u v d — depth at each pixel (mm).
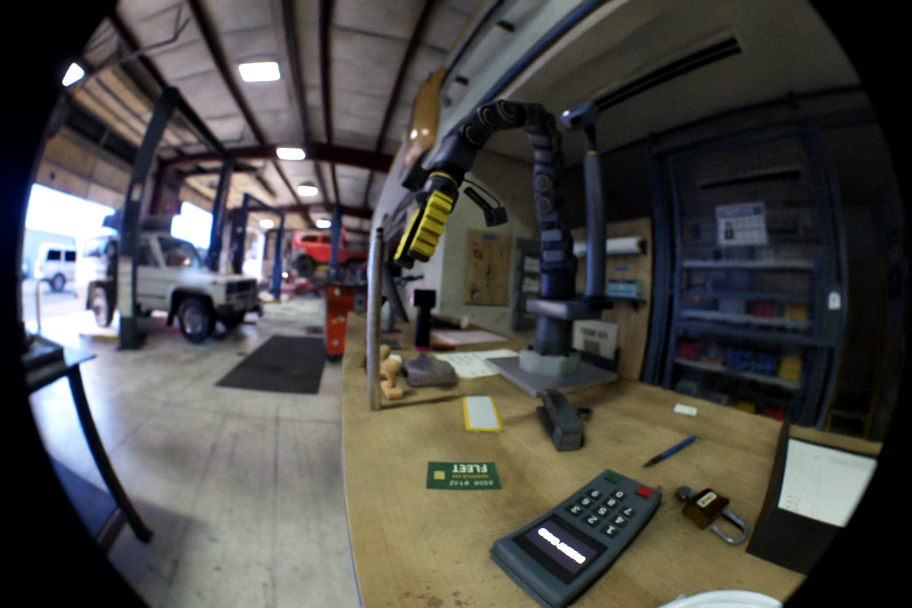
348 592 483
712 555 79
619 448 309
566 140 1889
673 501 173
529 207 2429
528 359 655
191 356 2240
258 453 1175
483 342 1067
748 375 875
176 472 649
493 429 389
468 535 177
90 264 1425
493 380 631
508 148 2176
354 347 825
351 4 2090
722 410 344
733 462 191
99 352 1079
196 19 1047
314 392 2295
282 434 1475
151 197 3976
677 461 243
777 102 506
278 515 768
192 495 586
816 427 338
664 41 650
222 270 10064
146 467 513
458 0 2159
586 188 600
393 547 153
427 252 267
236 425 1367
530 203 2433
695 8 377
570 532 148
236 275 3538
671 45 653
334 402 2186
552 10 819
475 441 356
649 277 1552
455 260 2156
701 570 71
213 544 407
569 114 564
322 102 4461
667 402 439
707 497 143
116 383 916
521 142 2039
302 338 4294
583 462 289
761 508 92
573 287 649
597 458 294
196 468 777
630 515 151
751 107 687
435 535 174
